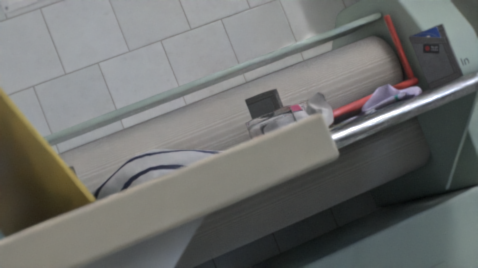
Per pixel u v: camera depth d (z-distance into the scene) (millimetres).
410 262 2260
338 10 2885
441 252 2286
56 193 653
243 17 2797
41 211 693
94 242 577
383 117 1953
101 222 580
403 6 2363
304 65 2384
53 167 629
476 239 2317
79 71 2643
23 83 2596
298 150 621
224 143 2268
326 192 2334
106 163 2184
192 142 2243
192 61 2737
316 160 624
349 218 2814
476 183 2351
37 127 2592
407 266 2257
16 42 2603
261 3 2818
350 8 2540
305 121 625
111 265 677
